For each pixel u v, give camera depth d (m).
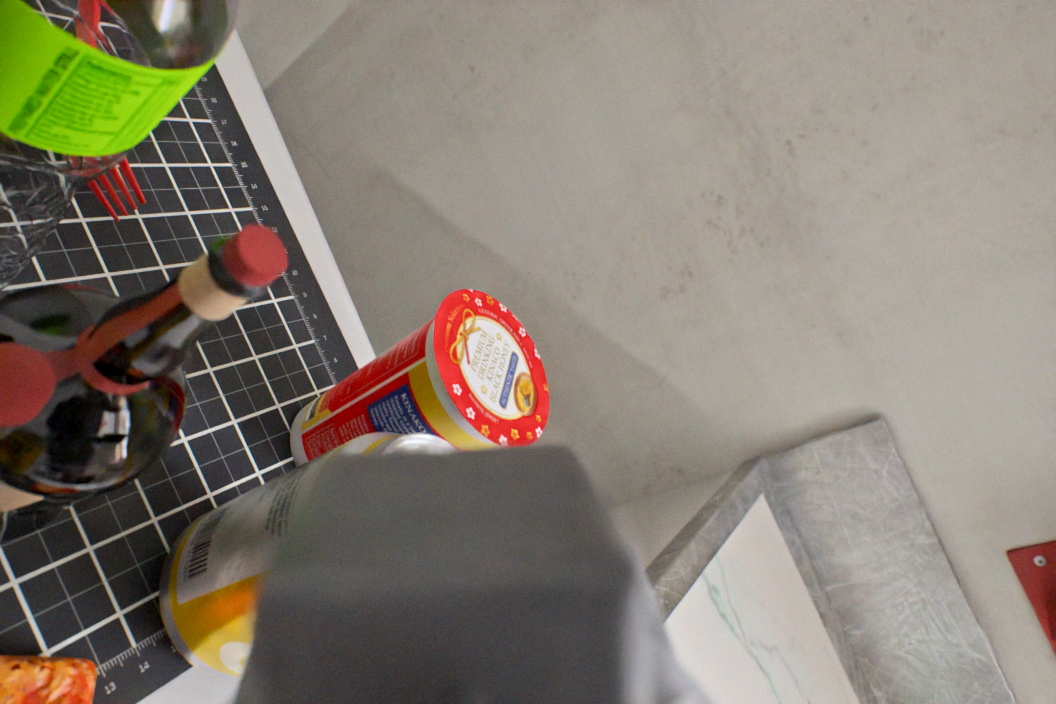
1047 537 0.728
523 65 0.931
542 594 0.057
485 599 0.057
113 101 0.181
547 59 0.913
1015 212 0.698
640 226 0.888
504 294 1.001
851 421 0.803
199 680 0.282
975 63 0.695
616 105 0.878
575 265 0.940
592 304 0.937
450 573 0.058
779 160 0.796
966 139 0.708
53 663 0.233
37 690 0.227
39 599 0.249
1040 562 0.726
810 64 0.765
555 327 0.970
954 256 0.729
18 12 0.158
